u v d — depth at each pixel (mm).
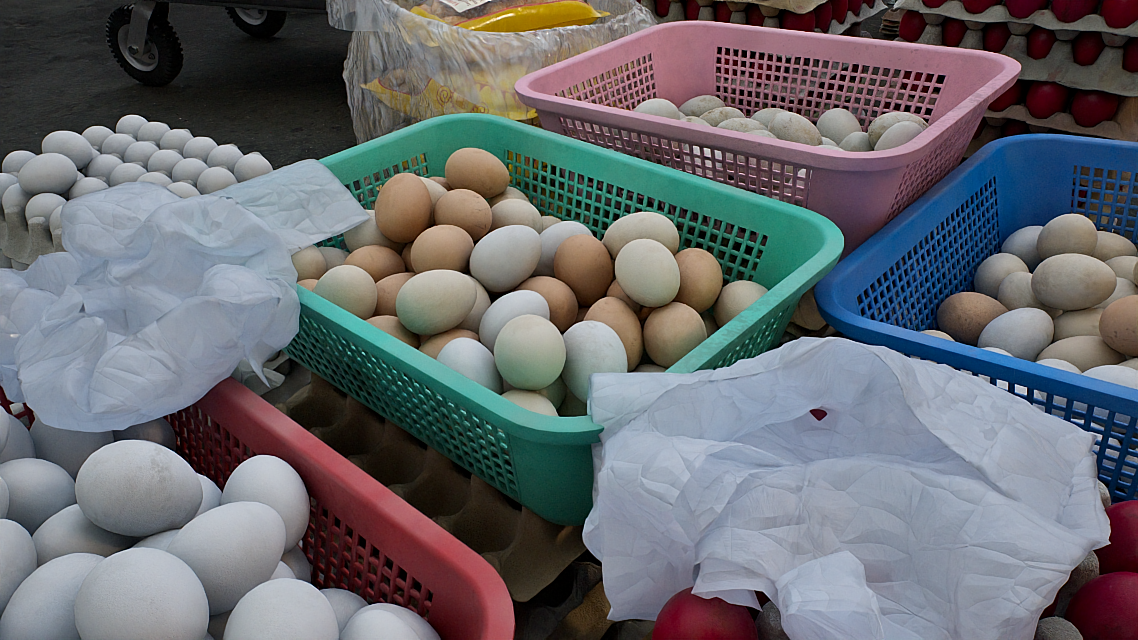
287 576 427
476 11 1001
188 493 424
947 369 412
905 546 359
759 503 365
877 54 894
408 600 435
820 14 1153
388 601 447
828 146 758
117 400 460
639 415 440
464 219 689
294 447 476
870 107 910
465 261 666
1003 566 322
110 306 526
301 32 2734
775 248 662
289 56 2528
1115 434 527
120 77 2400
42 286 571
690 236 709
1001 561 323
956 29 1070
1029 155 849
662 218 665
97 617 333
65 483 451
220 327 485
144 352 477
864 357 423
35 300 513
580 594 621
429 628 410
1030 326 683
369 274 676
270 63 2477
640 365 625
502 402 470
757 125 915
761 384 396
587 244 660
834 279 644
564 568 580
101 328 476
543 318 556
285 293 541
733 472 367
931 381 395
